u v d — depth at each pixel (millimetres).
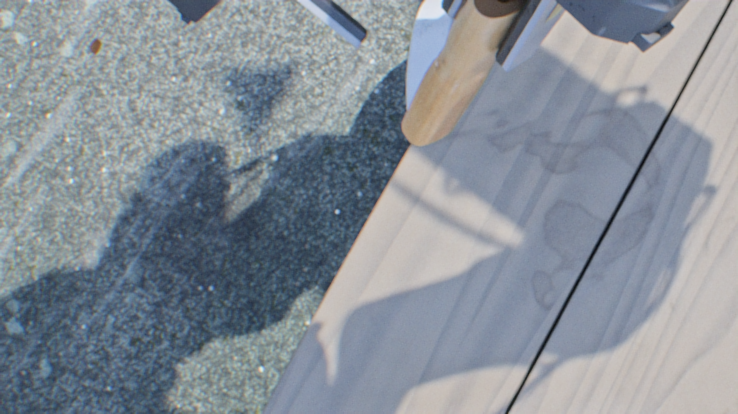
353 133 1591
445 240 802
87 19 1638
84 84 1616
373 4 1629
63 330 1542
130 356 1533
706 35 829
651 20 454
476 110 821
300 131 1593
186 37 1626
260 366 1527
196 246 1562
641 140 814
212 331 1538
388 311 793
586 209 805
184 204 1575
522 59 517
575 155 813
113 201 1578
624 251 799
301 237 1563
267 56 1618
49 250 1566
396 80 1605
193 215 1572
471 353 786
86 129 1602
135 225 1570
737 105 818
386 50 1615
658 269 796
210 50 1621
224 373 1526
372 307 794
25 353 1536
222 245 1562
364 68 1610
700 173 809
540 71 826
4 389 1526
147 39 1627
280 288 1549
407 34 1619
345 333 791
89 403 1521
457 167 813
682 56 826
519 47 498
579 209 805
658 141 814
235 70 1614
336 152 1586
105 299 1550
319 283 1549
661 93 821
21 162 1594
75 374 1529
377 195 1572
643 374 782
